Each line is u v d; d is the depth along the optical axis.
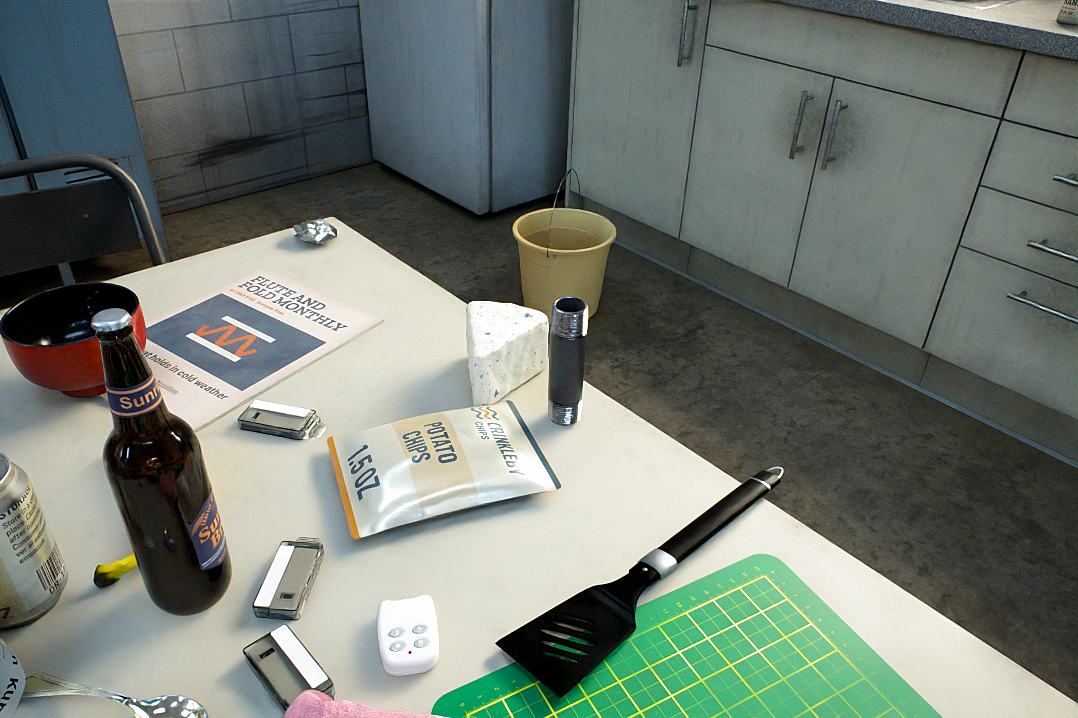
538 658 0.563
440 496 0.674
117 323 0.480
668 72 2.312
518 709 0.540
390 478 0.682
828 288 2.162
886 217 1.969
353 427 0.784
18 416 0.785
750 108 2.150
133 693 0.546
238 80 2.875
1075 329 1.734
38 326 0.820
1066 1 1.592
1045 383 1.821
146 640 0.580
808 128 2.043
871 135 1.925
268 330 0.916
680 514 0.697
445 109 2.807
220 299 0.970
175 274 1.027
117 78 2.188
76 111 2.159
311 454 0.750
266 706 0.540
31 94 2.075
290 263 1.059
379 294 0.997
